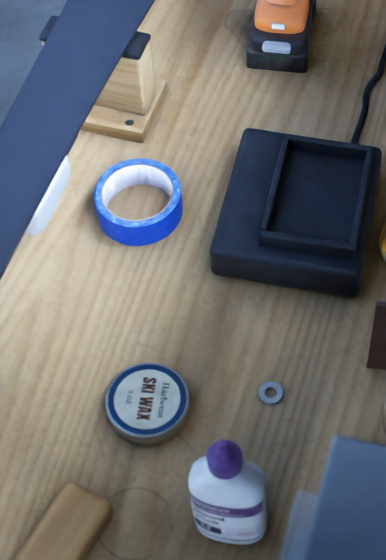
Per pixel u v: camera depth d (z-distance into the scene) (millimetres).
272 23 1298
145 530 940
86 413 1016
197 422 1015
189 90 1305
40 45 2628
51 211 1088
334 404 1032
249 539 920
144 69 1208
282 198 1136
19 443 991
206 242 1156
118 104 1245
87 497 927
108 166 1222
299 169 1163
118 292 1110
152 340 1073
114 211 1180
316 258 1086
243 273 1106
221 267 1104
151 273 1127
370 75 1331
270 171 1160
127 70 1196
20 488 961
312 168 1165
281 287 1121
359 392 1042
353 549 571
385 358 1043
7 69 2570
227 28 1380
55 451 988
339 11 1408
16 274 1119
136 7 1212
